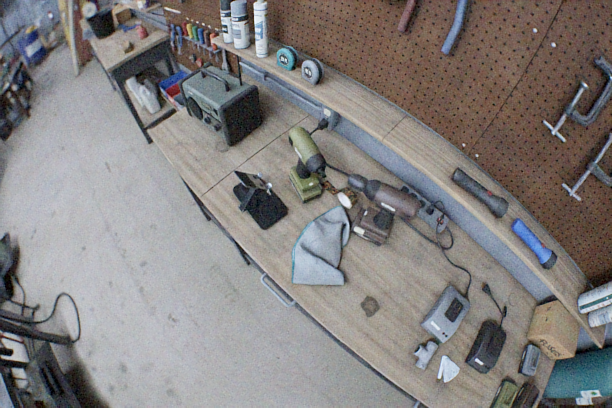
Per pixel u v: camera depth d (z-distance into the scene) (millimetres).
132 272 1528
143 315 1387
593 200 374
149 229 1715
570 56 274
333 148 1018
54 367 821
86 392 969
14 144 2071
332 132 1064
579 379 441
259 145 1001
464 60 489
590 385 364
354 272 770
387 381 1135
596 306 363
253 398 1212
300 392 1258
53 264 1415
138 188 1886
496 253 794
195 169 923
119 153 2064
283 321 1489
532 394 470
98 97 2537
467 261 803
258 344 1399
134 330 1320
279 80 1105
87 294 1370
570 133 366
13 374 727
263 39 807
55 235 1550
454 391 566
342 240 817
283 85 1102
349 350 1229
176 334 1362
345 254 799
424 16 484
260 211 837
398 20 540
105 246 1592
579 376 450
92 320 1280
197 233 1741
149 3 1289
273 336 1434
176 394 1148
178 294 1502
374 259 795
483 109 531
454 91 565
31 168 1884
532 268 520
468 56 474
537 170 493
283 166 955
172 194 1885
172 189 1908
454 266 792
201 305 1486
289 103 1143
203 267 1620
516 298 725
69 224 1630
